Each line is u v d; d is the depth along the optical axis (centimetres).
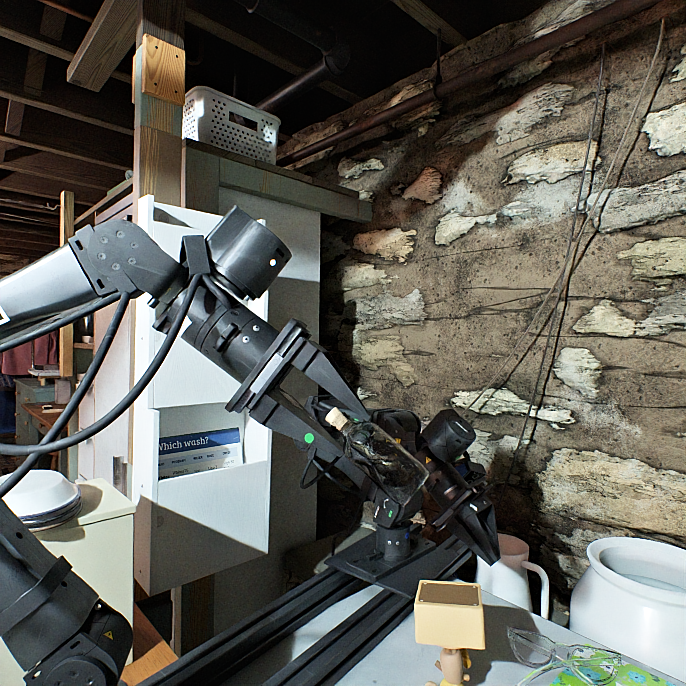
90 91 173.3
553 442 110.5
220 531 98.4
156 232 91.2
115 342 152.1
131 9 109.6
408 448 81.0
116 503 70.5
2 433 452.6
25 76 155.6
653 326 94.9
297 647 68.5
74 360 199.0
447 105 133.4
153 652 72.7
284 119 185.3
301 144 180.4
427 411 137.6
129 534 69.6
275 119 131.5
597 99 97.4
